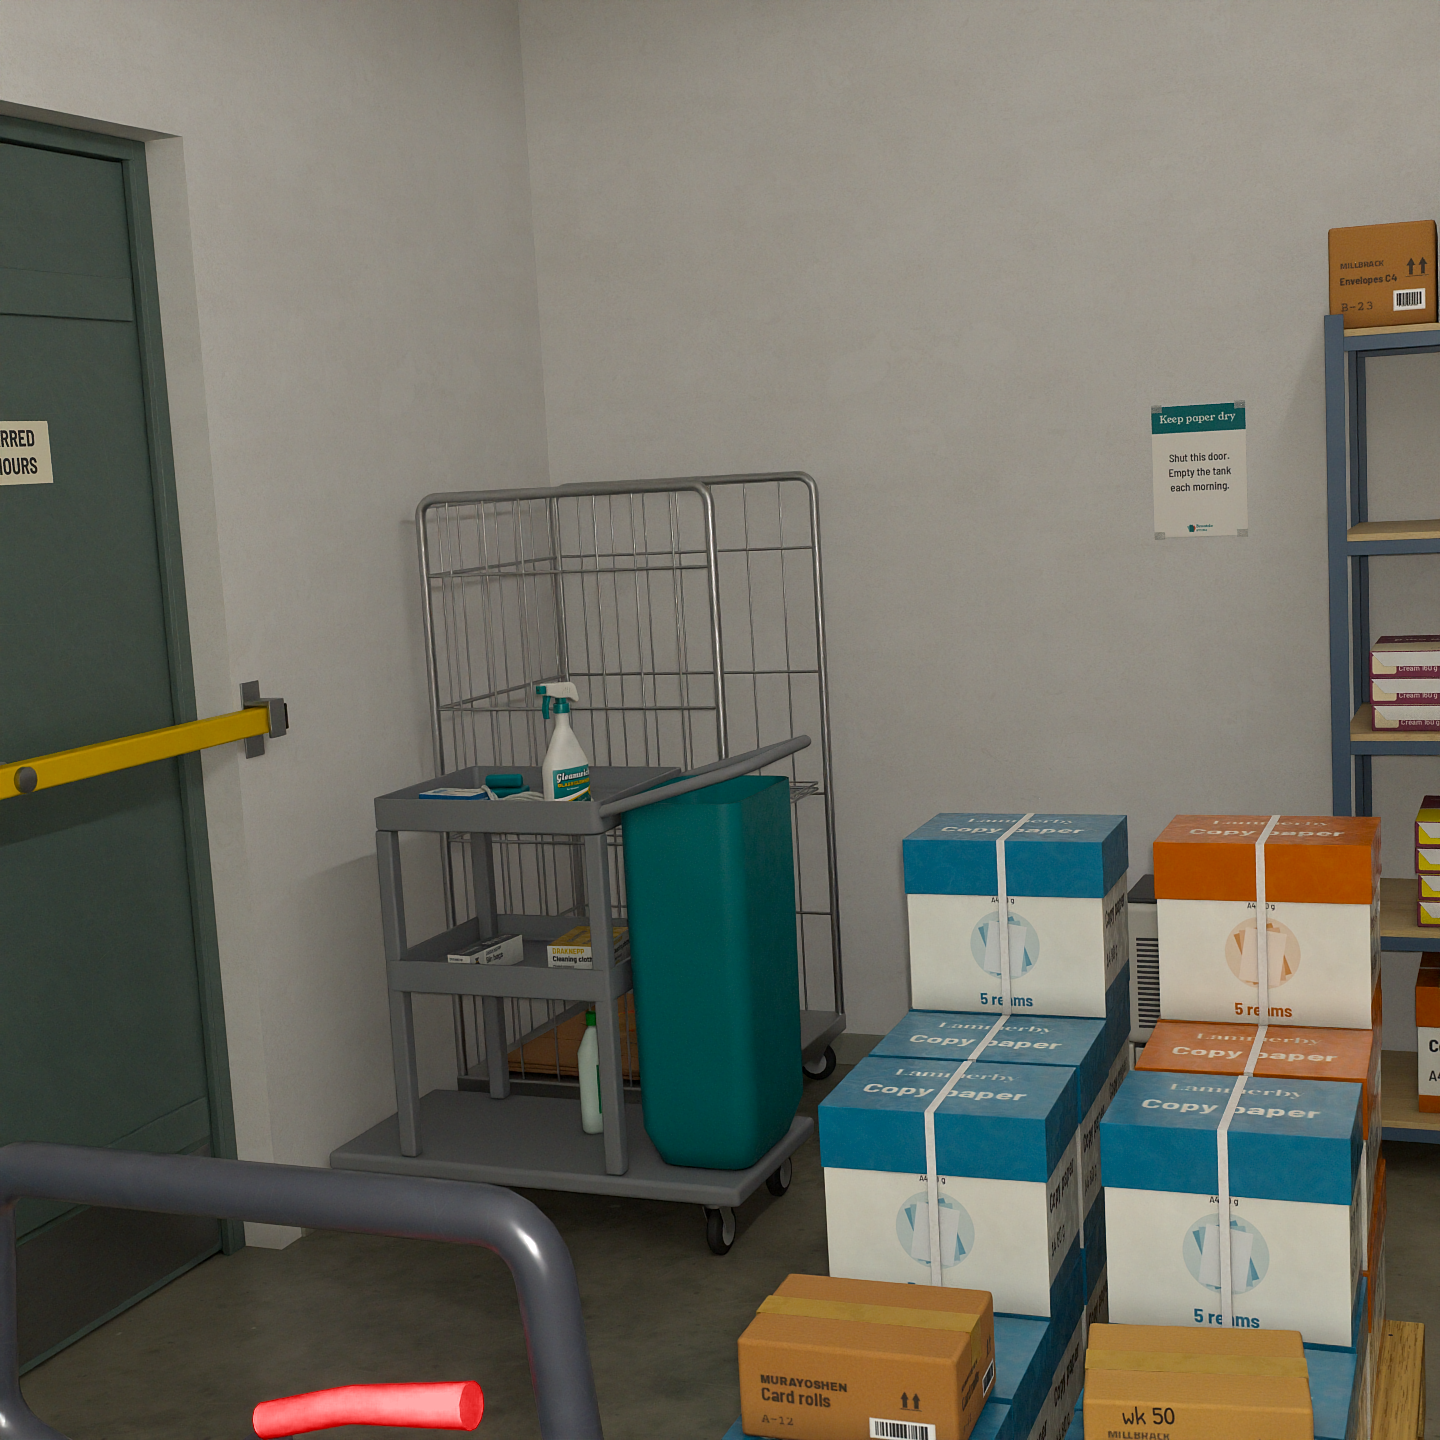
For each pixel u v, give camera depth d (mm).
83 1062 3712
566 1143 4167
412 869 4584
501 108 4984
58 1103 3649
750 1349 2333
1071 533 4733
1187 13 4471
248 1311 3810
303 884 4184
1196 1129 2519
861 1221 2698
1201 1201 2533
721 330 4987
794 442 4957
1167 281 4569
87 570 3726
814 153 4834
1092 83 4569
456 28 4780
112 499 3791
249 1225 4130
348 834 4341
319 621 4241
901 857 5007
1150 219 4564
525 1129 4270
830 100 4801
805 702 5043
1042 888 3024
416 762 4601
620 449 5134
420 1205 906
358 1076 4374
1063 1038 2930
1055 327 4679
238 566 3980
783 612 5031
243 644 3994
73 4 3540
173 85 3796
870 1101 2697
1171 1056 2817
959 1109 2644
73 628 3690
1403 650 4037
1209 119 4486
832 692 5013
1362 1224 2706
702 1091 3913
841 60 4778
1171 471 4624
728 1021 3869
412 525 4588
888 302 4818
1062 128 4608
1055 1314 2660
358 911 4376
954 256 4743
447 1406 919
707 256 4973
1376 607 4500
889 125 4757
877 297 4827
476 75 4868
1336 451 3989
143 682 3873
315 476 4229
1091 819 3164
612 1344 3576
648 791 3830
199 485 3918
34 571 3596
